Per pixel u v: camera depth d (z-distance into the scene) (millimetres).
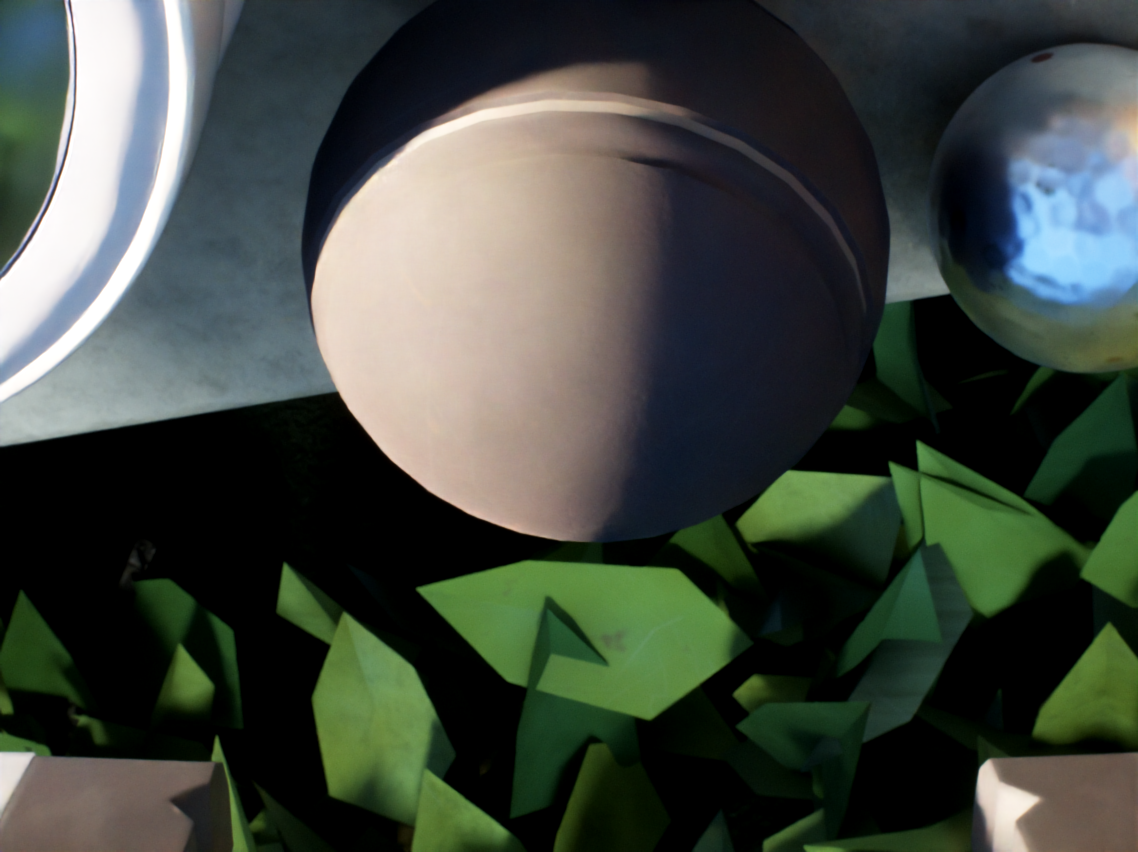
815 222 264
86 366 369
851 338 275
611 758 618
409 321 264
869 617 537
